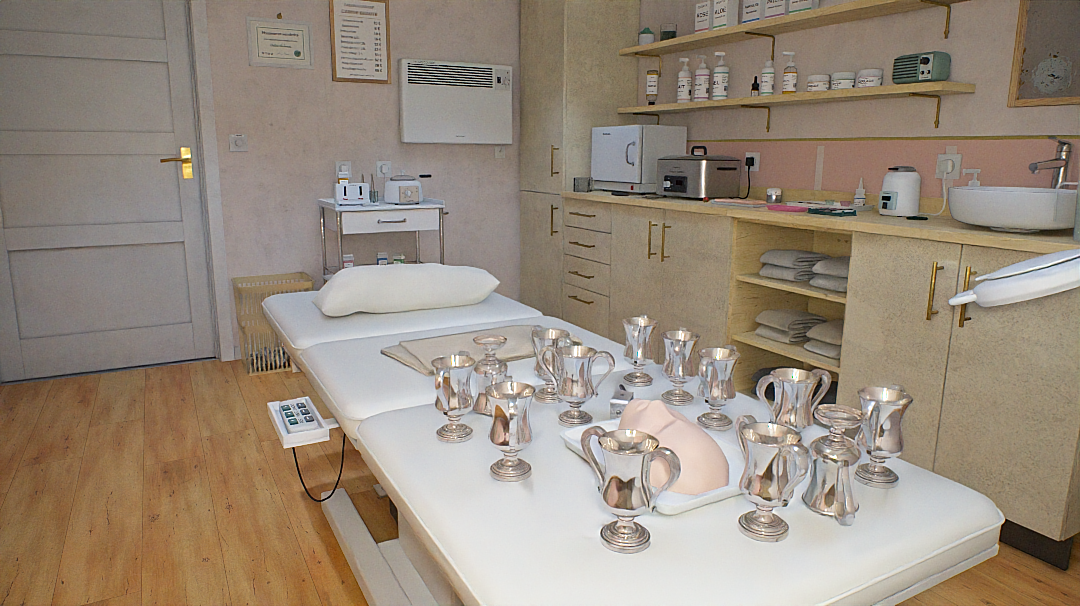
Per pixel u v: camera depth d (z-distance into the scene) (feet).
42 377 10.822
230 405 9.714
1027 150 7.127
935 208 7.999
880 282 7.023
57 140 10.302
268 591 5.606
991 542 2.959
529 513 2.865
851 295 7.337
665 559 2.543
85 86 10.386
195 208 11.372
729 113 10.781
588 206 11.643
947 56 7.453
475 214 13.528
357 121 12.131
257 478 7.552
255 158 11.443
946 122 7.843
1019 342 5.905
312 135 11.811
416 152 12.740
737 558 2.553
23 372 10.612
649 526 2.766
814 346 8.251
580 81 12.116
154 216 11.145
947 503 2.969
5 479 7.444
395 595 5.131
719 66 10.292
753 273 9.056
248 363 11.604
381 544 5.830
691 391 4.349
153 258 11.245
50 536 6.353
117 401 9.821
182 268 11.479
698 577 2.437
